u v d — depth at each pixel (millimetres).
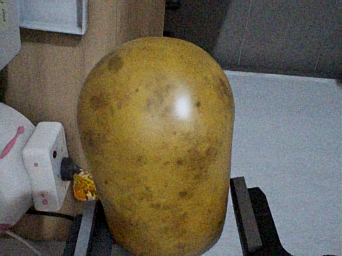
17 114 458
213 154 126
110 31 423
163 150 120
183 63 127
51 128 456
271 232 135
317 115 1106
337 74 1388
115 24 419
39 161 421
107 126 123
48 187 442
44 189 444
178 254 140
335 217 734
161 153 120
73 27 416
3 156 405
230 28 1310
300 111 1118
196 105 123
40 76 453
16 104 473
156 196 123
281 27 1309
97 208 157
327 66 1392
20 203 431
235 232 675
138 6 408
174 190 125
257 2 1262
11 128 432
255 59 1374
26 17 411
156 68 124
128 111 120
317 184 819
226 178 139
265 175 830
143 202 124
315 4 1267
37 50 435
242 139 951
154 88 122
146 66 124
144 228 130
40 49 434
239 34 1322
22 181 424
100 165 128
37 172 430
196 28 1309
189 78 125
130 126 119
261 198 149
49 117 484
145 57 126
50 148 426
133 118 119
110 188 126
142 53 128
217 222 140
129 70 124
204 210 133
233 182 154
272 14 1284
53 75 452
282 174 839
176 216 130
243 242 130
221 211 140
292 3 1265
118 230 140
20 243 611
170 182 124
